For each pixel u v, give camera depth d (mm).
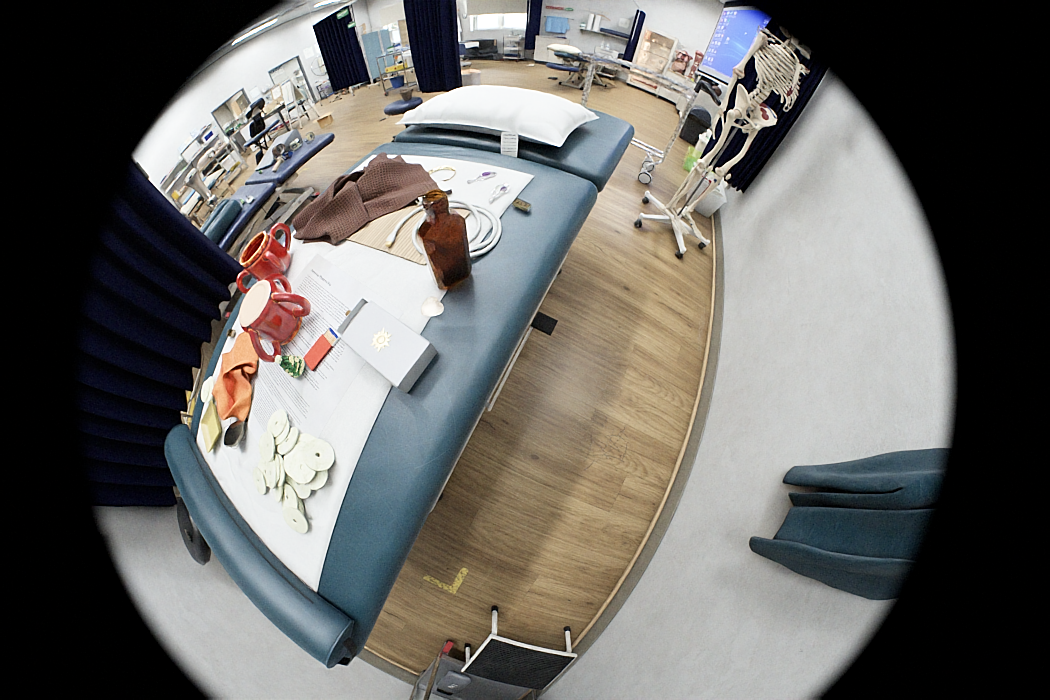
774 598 227
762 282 784
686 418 1058
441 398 327
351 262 370
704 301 1223
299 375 307
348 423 309
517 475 983
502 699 572
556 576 881
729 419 802
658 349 1132
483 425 1024
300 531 255
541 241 392
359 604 246
